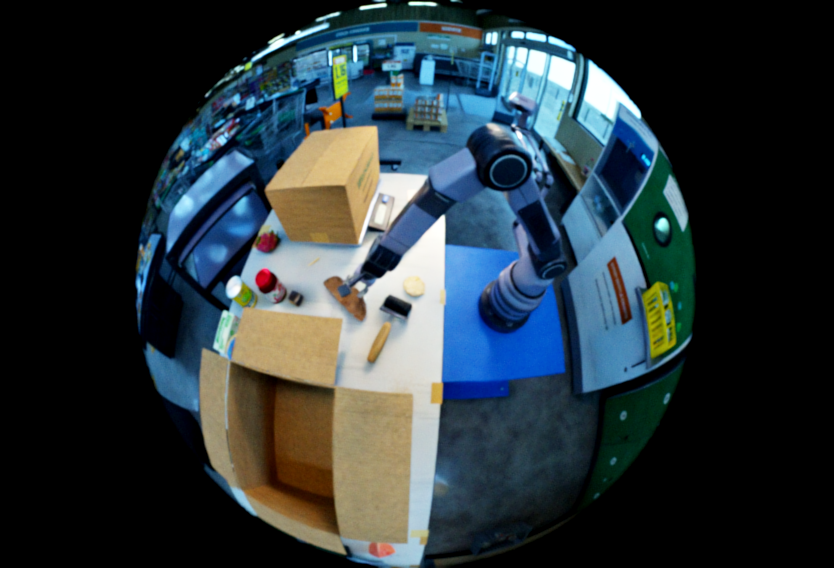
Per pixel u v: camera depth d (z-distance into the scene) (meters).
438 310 0.664
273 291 0.585
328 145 0.604
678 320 0.386
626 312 0.872
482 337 0.781
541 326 0.805
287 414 0.485
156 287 0.881
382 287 0.690
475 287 0.873
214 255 0.942
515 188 0.289
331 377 0.350
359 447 0.296
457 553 0.559
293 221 0.619
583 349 1.263
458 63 4.329
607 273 1.086
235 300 0.546
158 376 0.843
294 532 0.138
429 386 0.562
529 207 0.333
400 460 0.295
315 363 0.360
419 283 0.690
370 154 0.670
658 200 0.518
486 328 0.797
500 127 0.255
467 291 0.863
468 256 0.938
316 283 0.685
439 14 3.319
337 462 0.274
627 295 0.876
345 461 0.278
